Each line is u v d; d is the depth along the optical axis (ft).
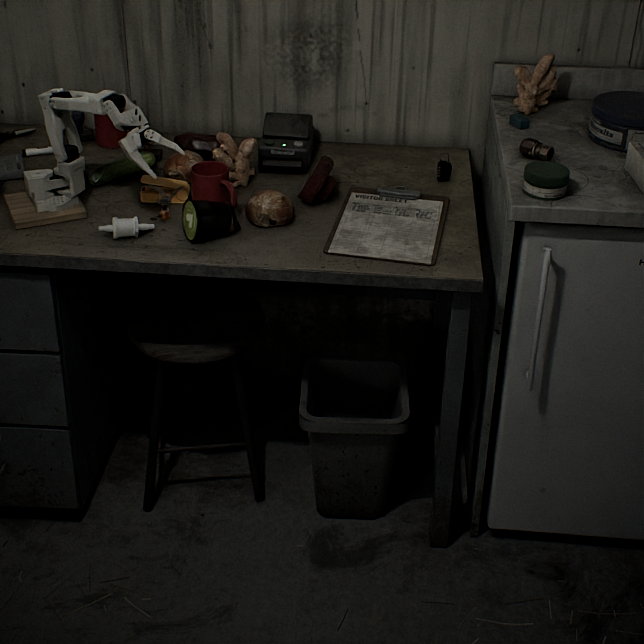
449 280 6.340
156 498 7.953
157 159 7.760
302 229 6.849
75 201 6.932
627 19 7.634
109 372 8.131
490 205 7.457
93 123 8.306
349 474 7.526
